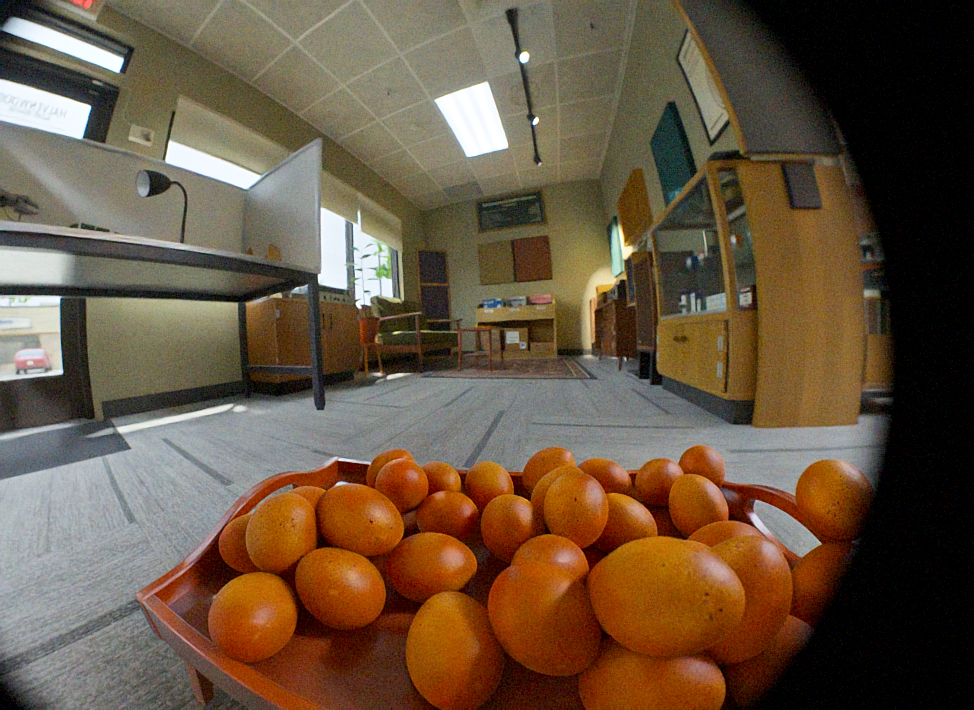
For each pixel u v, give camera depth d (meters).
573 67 1.561
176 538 0.385
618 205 2.453
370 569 0.129
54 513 0.359
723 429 0.589
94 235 0.556
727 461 0.428
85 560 0.275
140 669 0.153
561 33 1.267
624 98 1.652
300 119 2.318
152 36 1.013
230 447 0.867
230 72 1.591
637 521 0.131
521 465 0.656
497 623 0.083
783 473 0.303
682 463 0.177
